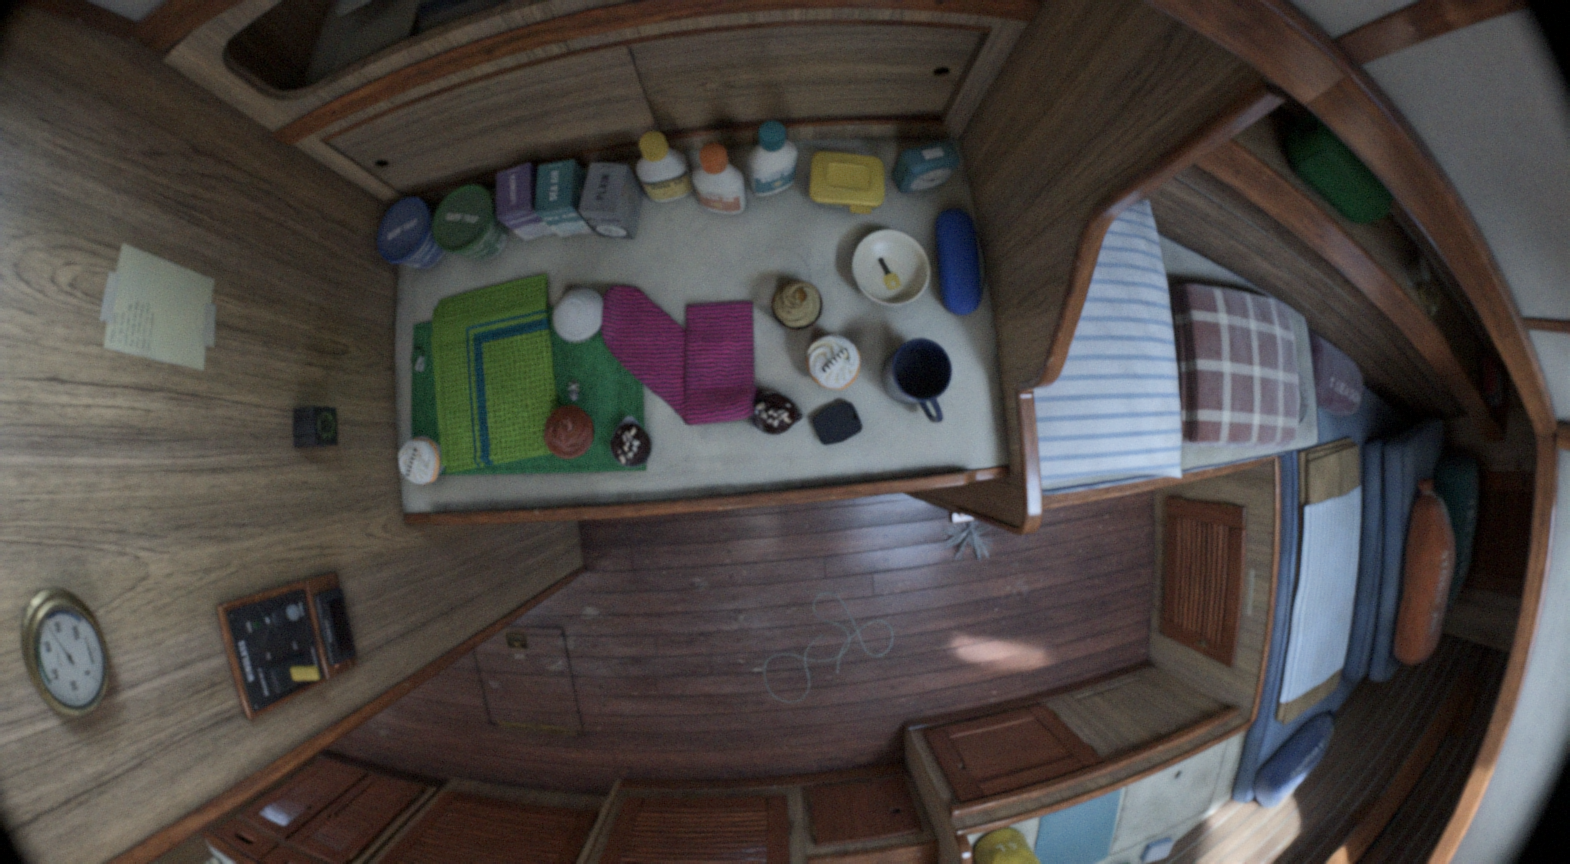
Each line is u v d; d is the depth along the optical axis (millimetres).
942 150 701
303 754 419
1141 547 1611
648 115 680
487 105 575
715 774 1597
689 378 760
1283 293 920
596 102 627
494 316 769
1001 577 1613
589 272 784
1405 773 464
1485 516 601
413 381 777
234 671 353
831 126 749
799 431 774
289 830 962
